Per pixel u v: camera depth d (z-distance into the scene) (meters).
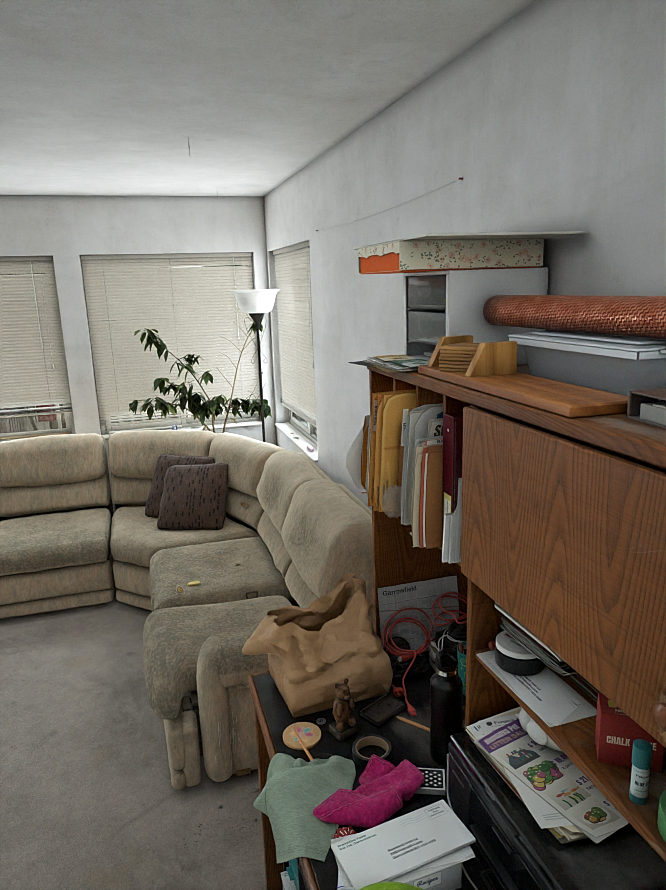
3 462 4.165
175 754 2.389
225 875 2.120
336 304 3.208
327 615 1.873
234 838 2.260
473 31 1.676
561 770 1.187
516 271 1.513
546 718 1.132
